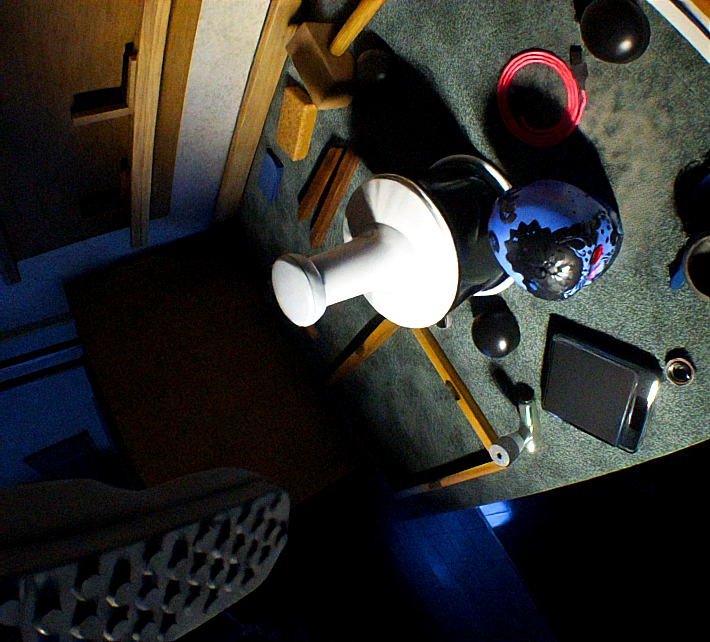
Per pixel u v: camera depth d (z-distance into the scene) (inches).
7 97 21.46
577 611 71.09
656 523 54.48
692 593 50.83
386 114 24.93
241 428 39.09
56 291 40.84
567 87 16.50
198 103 31.94
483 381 25.66
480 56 19.18
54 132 25.72
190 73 29.12
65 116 25.26
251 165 39.49
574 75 15.94
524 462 24.92
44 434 69.76
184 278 43.69
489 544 86.22
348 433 40.62
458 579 99.50
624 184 16.19
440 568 104.28
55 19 19.50
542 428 23.19
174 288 42.86
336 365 38.30
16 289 36.85
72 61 22.36
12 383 46.98
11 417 57.19
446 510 32.51
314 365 41.47
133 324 39.84
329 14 25.58
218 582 1.97
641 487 55.48
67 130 26.25
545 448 23.39
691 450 48.33
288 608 134.69
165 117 30.39
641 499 55.85
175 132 32.19
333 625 155.02
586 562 66.79
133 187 29.87
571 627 73.35
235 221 45.73
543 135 18.11
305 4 27.24
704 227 14.17
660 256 15.89
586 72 15.63
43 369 49.21
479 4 18.16
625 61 13.87
